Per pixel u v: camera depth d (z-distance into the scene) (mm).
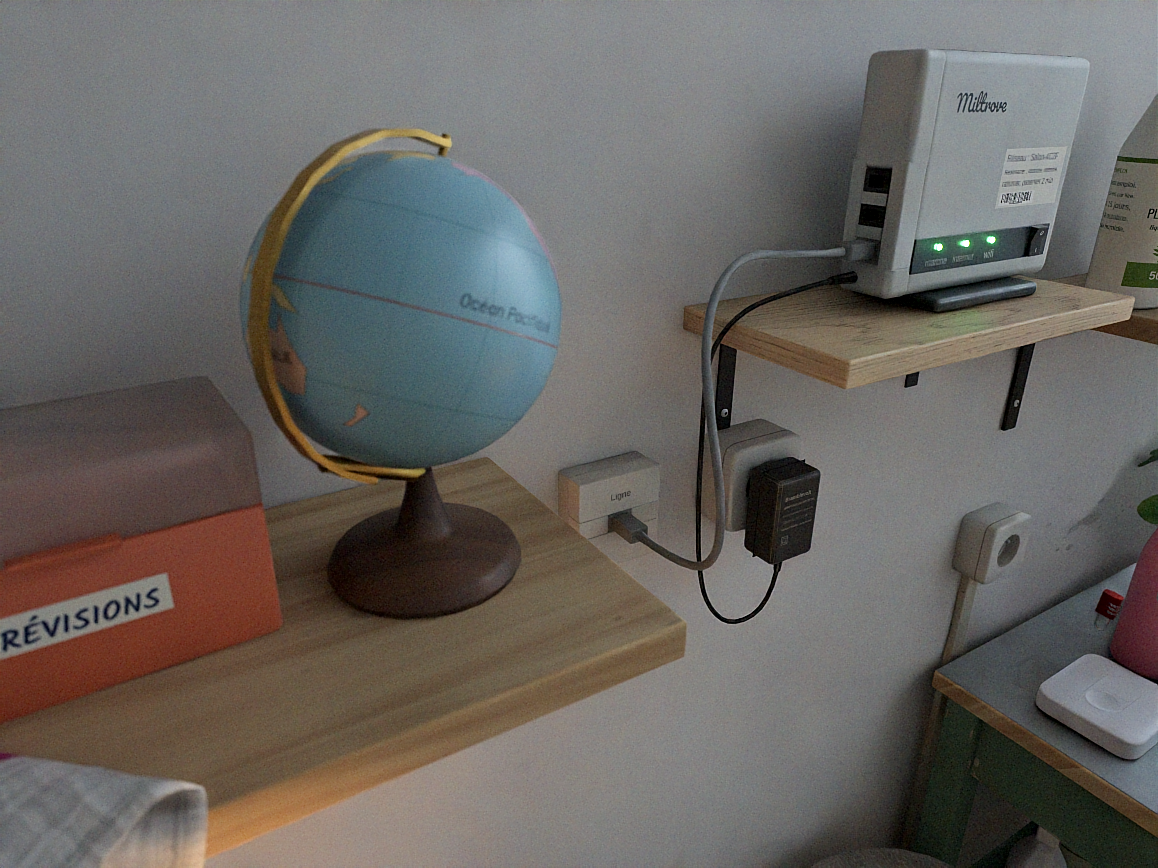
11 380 370
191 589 319
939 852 984
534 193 477
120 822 245
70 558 282
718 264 570
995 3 630
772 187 573
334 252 283
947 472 828
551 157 475
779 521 585
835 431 706
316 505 455
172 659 324
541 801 666
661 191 524
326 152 298
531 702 321
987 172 548
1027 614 1052
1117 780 770
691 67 504
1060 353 867
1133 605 898
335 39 393
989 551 854
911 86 491
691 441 616
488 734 314
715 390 611
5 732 292
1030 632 983
